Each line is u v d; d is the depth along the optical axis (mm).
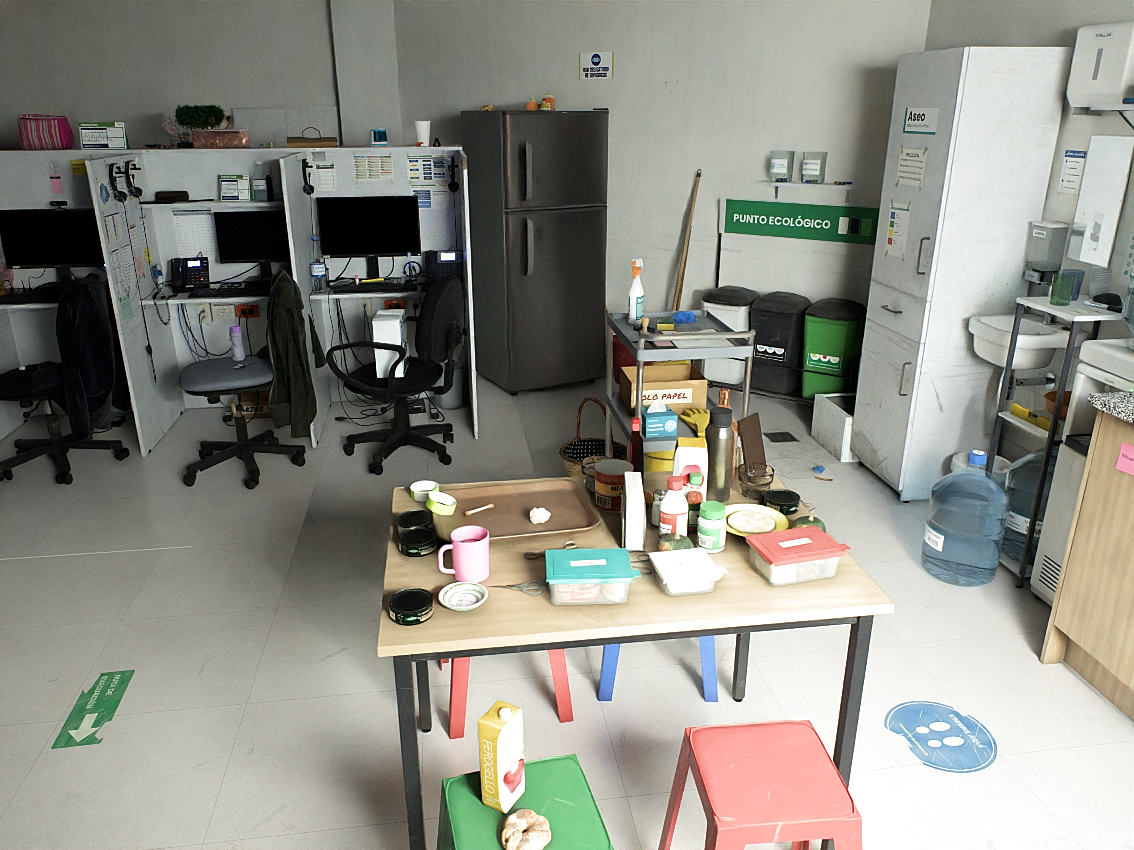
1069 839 2051
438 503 2003
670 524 1865
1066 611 2576
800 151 4656
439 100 5991
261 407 4837
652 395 3391
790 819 1541
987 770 2265
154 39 6058
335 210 4613
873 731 2408
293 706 2516
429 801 2170
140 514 3711
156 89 6170
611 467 2057
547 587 1734
